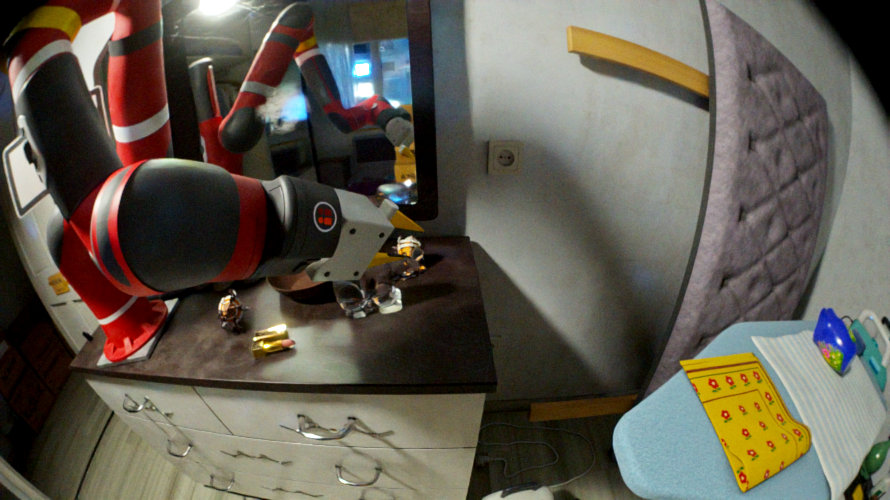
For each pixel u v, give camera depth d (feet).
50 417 3.806
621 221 2.383
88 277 1.194
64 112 0.300
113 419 4.082
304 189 0.655
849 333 0.665
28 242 1.704
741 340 1.155
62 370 4.619
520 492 2.708
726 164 1.447
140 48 0.561
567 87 1.680
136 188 0.388
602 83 1.606
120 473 3.301
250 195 0.613
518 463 3.713
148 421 2.087
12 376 2.734
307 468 2.310
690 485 0.717
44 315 4.021
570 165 2.104
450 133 2.007
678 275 2.703
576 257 2.673
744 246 1.750
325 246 0.740
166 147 1.187
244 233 0.611
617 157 1.998
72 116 0.336
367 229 0.938
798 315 2.753
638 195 2.193
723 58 0.951
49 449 3.180
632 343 3.411
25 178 0.562
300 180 0.660
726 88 1.098
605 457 3.617
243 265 0.662
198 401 1.731
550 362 3.645
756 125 1.139
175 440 2.276
